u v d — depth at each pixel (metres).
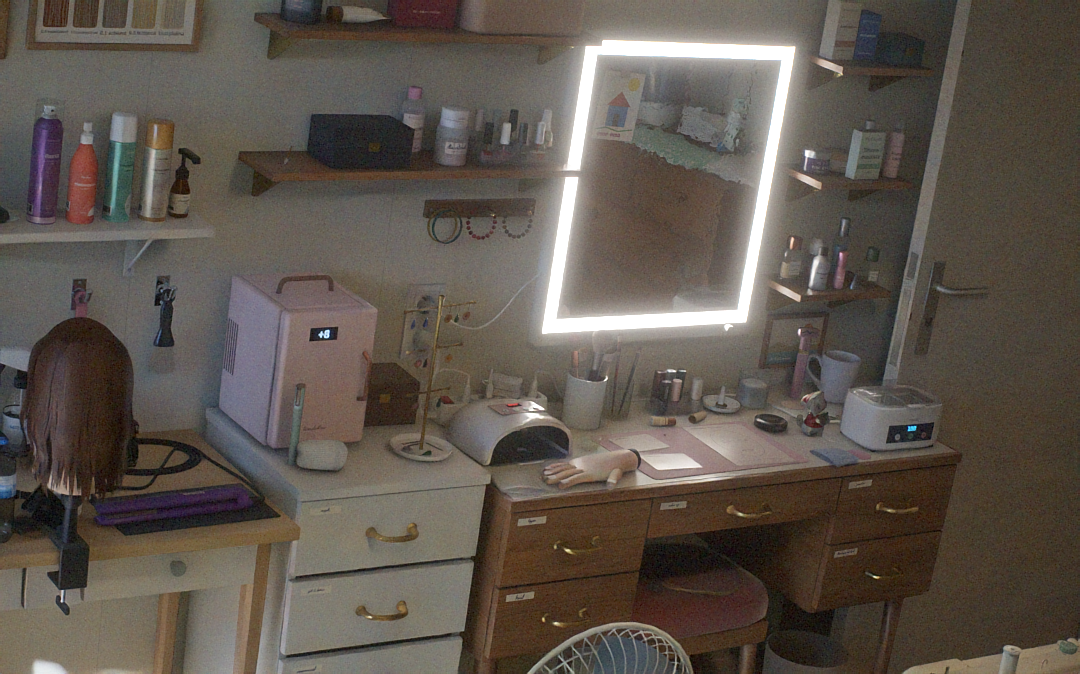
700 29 4.529
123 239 3.828
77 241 3.783
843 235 4.858
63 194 3.900
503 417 4.261
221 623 4.196
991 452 5.176
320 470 3.982
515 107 4.353
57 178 3.775
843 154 4.753
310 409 4.022
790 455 4.528
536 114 4.385
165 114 3.955
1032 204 4.962
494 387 4.480
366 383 4.039
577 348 4.498
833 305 4.963
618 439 4.468
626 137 4.473
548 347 4.599
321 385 4.017
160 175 3.863
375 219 4.268
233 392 4.122
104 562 3.727
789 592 4.697
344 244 4.250
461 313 4.452
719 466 4.408
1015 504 5.303
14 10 3.733
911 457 4.632
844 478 4.539
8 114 3.792
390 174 4.074
